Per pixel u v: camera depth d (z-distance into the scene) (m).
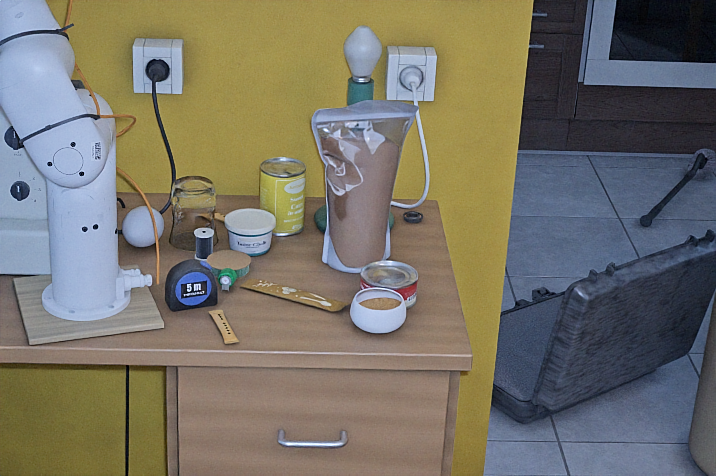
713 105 4.475
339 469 1.988
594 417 3.151
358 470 1.991
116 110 2.317
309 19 2.260
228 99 2.316
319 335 1.922
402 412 1.949
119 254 2.119
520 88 2.329
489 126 2.358
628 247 3.972
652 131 4.578
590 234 4.040
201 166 2.369
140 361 1.875
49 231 1.896
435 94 2.328
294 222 2.200
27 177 2.006
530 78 4.416
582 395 3.053
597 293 2.843
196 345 1.882
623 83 4.383
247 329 1.928
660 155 4.616
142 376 2.552
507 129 2.362
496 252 2.467
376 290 1.971
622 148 4.601
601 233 4.050
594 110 4.466
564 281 3.760
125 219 2.118
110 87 2.298
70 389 2.558
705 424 2.905
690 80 4.388
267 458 1.975
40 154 1.740
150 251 2.133
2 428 2.590
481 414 2.621
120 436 2.609
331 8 2.253
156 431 2.607
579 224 4.100
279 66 2.294
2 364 2.528
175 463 1.995
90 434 2.604
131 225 2.104
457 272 2.482
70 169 1.747
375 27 2.271
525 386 3.122
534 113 4.462
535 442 3.048
